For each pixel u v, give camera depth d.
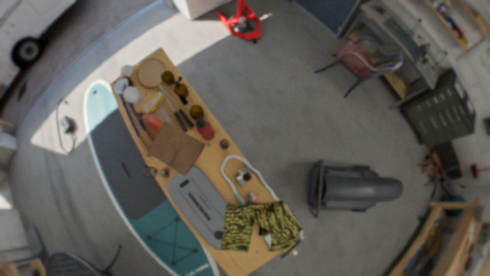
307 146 1.786
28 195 1.569
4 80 1.627
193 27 2.197
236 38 2.134
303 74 2.000
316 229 1.570
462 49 0.808
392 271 1.232
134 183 1.659
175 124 1.055
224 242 0.858
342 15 1.790
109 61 2.093
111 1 2.513
